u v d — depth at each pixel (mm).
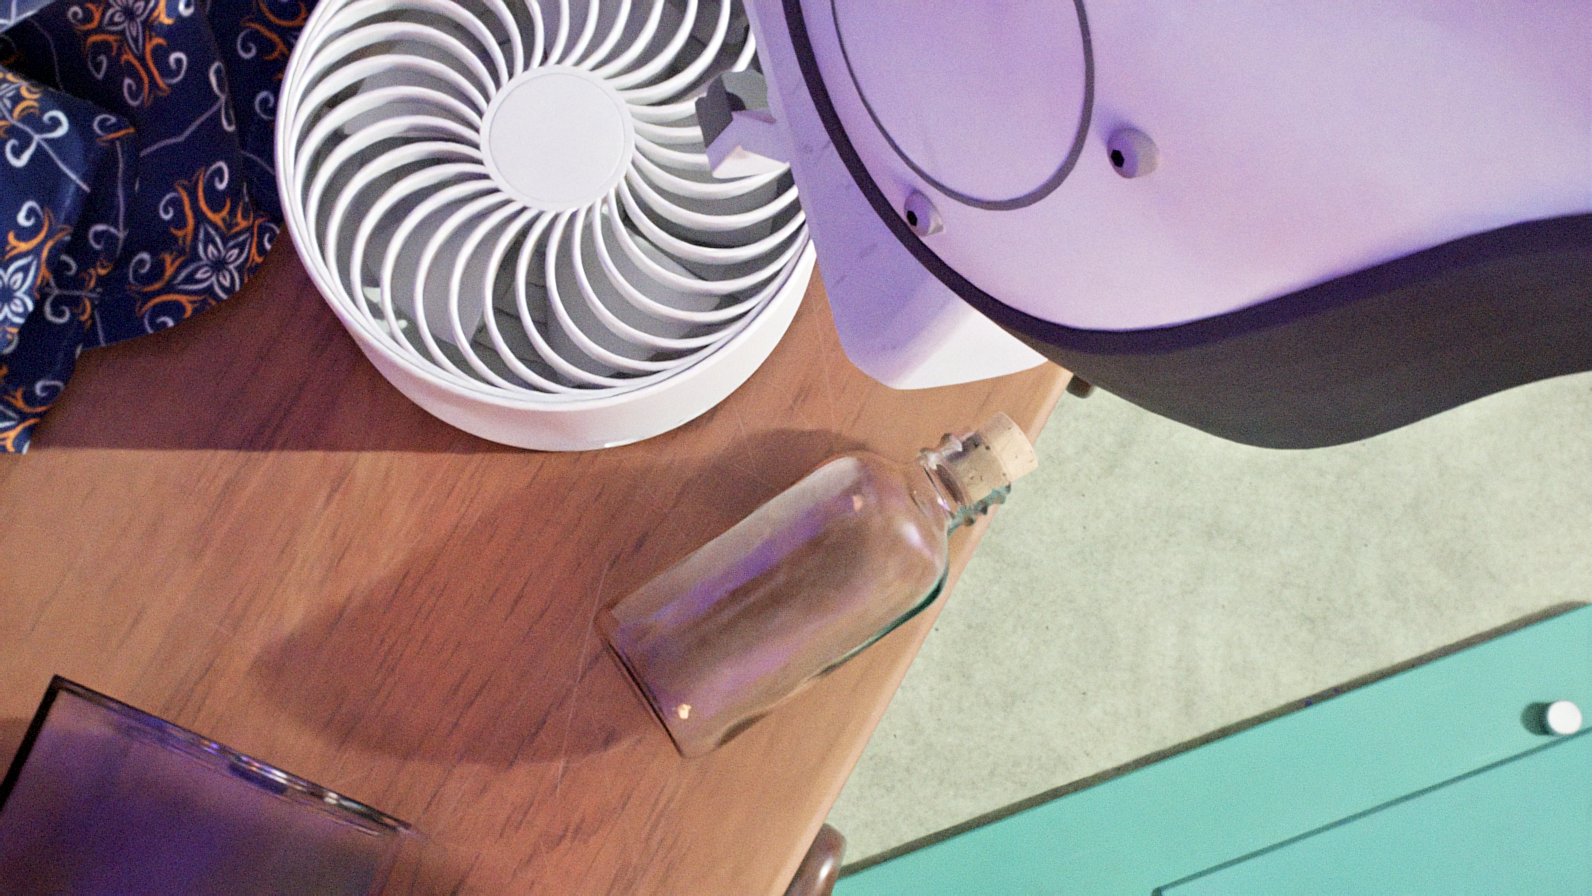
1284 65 222
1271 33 221
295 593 617
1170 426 1449
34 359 617
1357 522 1440
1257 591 1431
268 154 631
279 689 612
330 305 576
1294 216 229
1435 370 235
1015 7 236
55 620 615
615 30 589
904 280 436
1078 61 234
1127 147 232
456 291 579
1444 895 689
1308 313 234
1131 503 1440
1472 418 1452
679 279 578
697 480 623
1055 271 251
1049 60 236
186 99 609
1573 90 208
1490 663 1410
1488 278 220
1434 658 1425
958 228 257
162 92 608
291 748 609
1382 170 222
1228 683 1421
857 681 614
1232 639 1426
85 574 617
